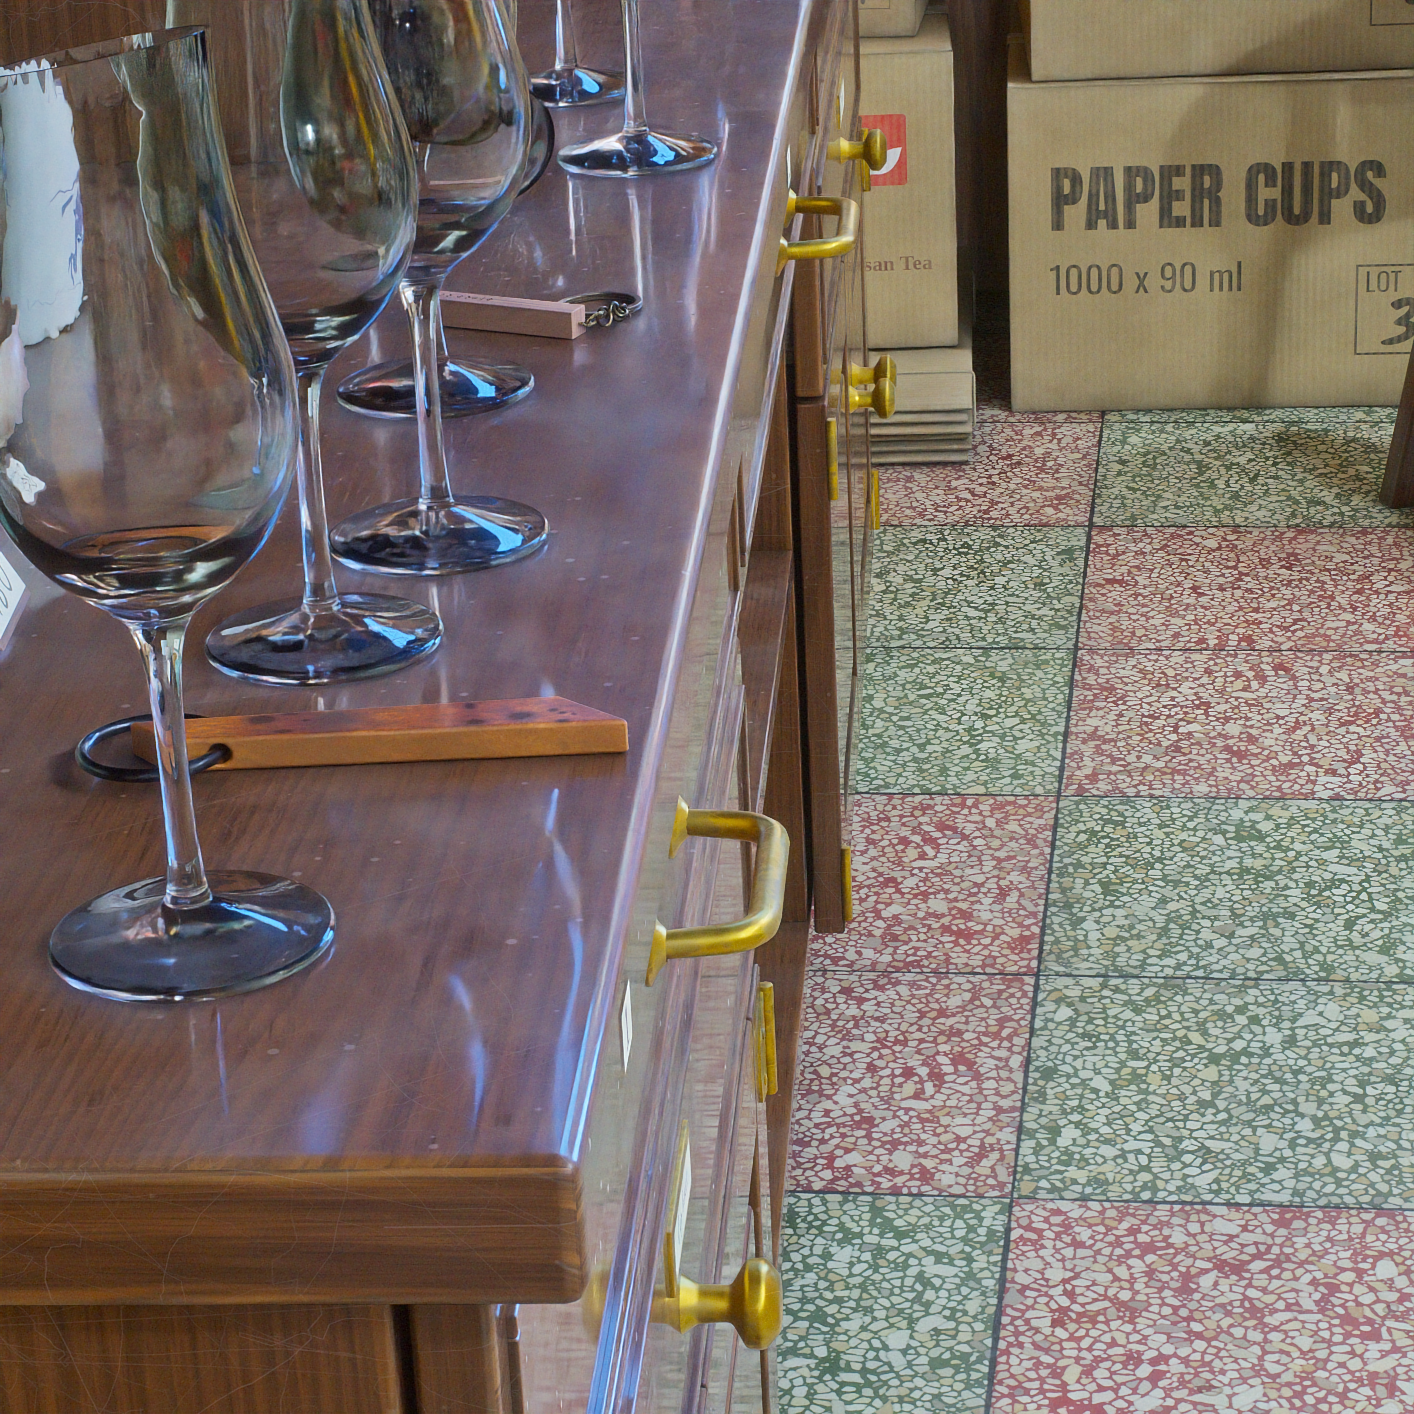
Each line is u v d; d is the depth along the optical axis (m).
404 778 0.897
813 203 1.859
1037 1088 2.353
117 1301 0.738
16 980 0.804
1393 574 3.174
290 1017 0.782
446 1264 0.728
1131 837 2.700
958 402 3.489
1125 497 3.389
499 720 0.905
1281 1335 2.073
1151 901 2.599
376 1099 0.746
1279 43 3.486
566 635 0.981
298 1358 0.752
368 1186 0.723
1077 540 3.289
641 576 1.020
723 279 1.294
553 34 1.684
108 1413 0.761
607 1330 0.963
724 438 1.139
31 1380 0.759
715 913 1.347
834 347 2.386
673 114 1.527
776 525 2.279
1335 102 3.488
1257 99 3.493
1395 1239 2.163
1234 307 3.575
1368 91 3.481
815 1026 2.446
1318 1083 2.342
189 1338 0.752
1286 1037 2.401
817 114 2.207
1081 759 2.836
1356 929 2.543
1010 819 2.739
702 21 1.695
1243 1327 2.082
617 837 0.859
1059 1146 2.283
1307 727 2.874
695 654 1.010
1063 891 2.620
